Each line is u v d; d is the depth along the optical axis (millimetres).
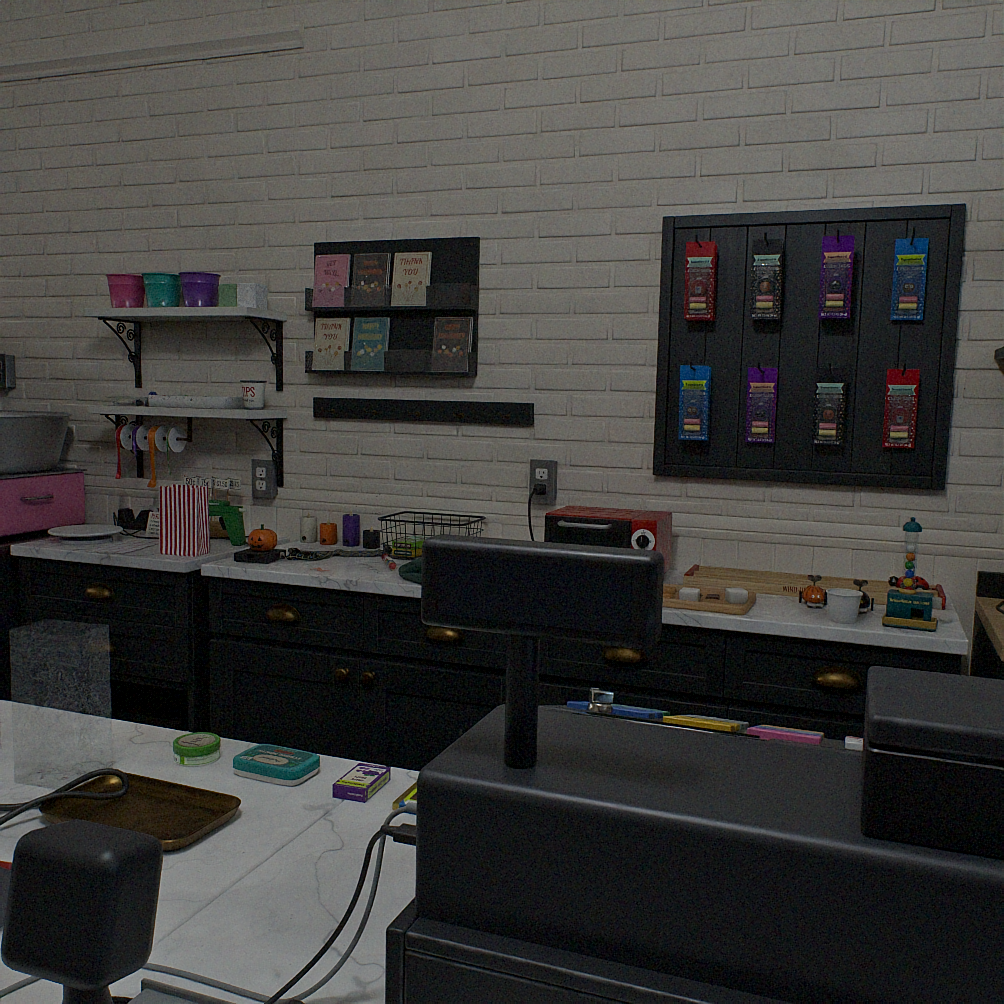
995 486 2276
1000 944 516
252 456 2985
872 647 1947
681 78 2431
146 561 2549
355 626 2362
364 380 2825
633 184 2502
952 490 2309
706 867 569
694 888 573
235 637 2514
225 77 2889
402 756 2361
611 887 591
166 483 3104
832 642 1973
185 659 2560
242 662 2490
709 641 2061
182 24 2924
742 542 2489
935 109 2241
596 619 603
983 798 526
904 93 2259
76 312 3170
